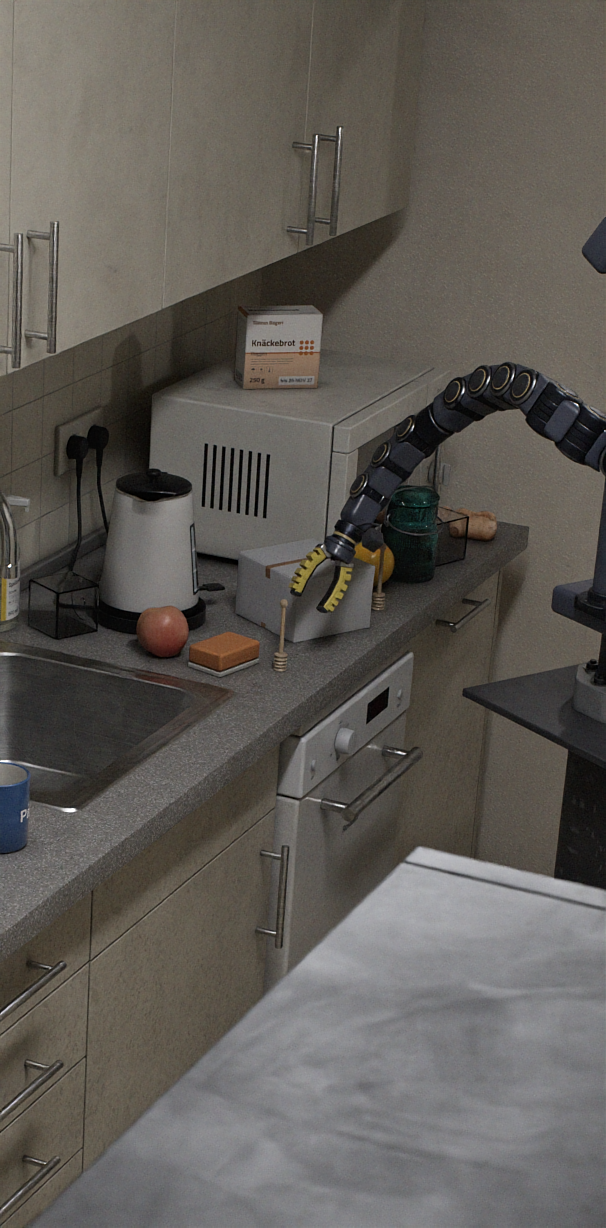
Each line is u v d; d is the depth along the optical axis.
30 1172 3.437
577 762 3.782
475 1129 0.962
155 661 3.968
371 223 4.734
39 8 3.254
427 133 4.628
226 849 3.809
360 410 4.315
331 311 4.830
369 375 4.513
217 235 3.866
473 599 4.598
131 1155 0.935
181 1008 3.787
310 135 4.092
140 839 3.420
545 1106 0.979
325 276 4.810
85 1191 0.912
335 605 3.946
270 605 4.094
